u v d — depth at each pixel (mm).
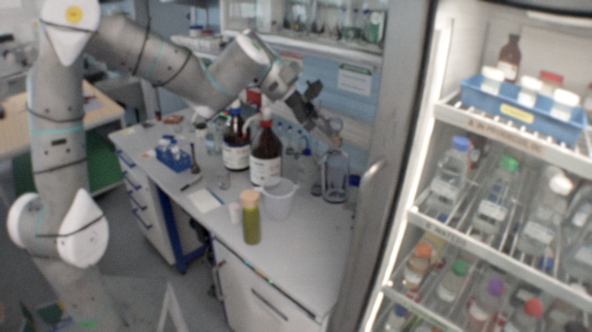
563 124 417
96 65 3465
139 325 749
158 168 1502
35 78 408
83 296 588
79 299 584
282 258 1040
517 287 710
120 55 548
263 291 1153
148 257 2158
